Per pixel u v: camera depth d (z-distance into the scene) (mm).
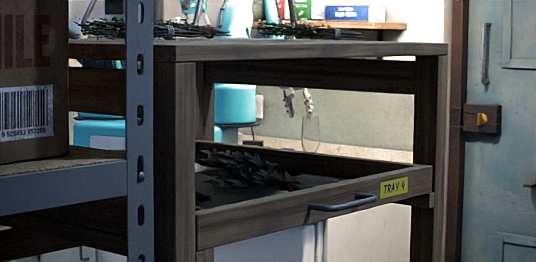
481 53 2947
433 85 1362
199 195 1226
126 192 903
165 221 968
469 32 3024
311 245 2676
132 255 916
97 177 873
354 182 1213
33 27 861
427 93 1369
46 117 883
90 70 1030
